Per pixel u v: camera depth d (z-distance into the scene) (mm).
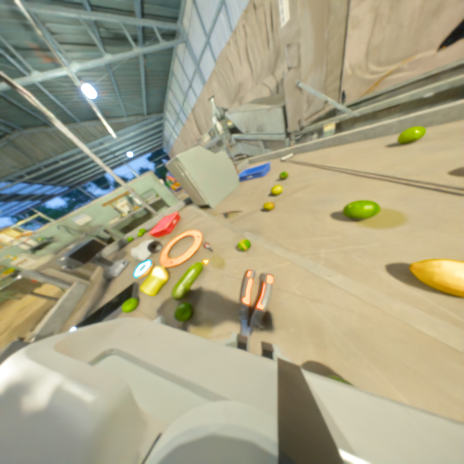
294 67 1149
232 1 2162
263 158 1268
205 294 345
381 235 269
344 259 264
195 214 915
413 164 387
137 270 569
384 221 290
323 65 1454
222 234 546
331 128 1262
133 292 459
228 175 909
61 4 2252
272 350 91
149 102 5586
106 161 8350
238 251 421
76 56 3080
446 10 1137
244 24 2126
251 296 287
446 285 162
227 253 437
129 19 2607
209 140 2960
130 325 81
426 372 140
